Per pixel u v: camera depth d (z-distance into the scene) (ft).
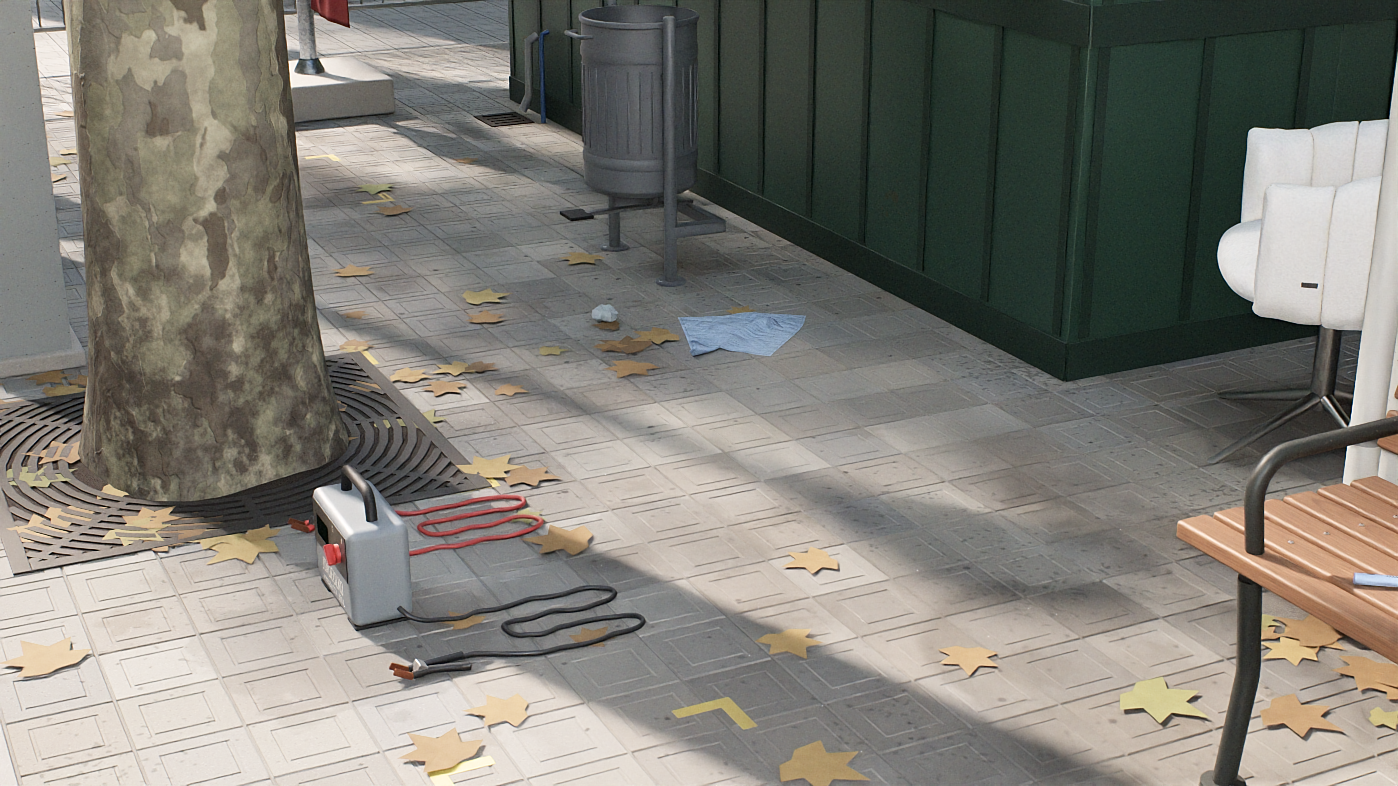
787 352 17.929
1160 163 16.860
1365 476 12.244
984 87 17.598
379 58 32.331
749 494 14.757
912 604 12.981
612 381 17.183
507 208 22.950
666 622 12.734
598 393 16.886
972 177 18.006
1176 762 11.066
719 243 21.461
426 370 17.459
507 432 15.998
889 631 12.607
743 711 11.637
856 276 20.250
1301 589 9.886
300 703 11.718
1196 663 12.191
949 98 18.153
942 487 14.884
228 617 12.807
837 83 20.028
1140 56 16.388
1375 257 11.806
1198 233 17.317
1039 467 15.264
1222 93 16.923
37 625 12.701
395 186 23.946
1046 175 16.938
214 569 13.510
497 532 14.110
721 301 19.449
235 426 14.713
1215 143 17.070
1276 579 10.032
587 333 18.463
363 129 27.068
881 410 16.481
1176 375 17.313
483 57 32.371
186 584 13.283
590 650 12.365
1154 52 16.441
